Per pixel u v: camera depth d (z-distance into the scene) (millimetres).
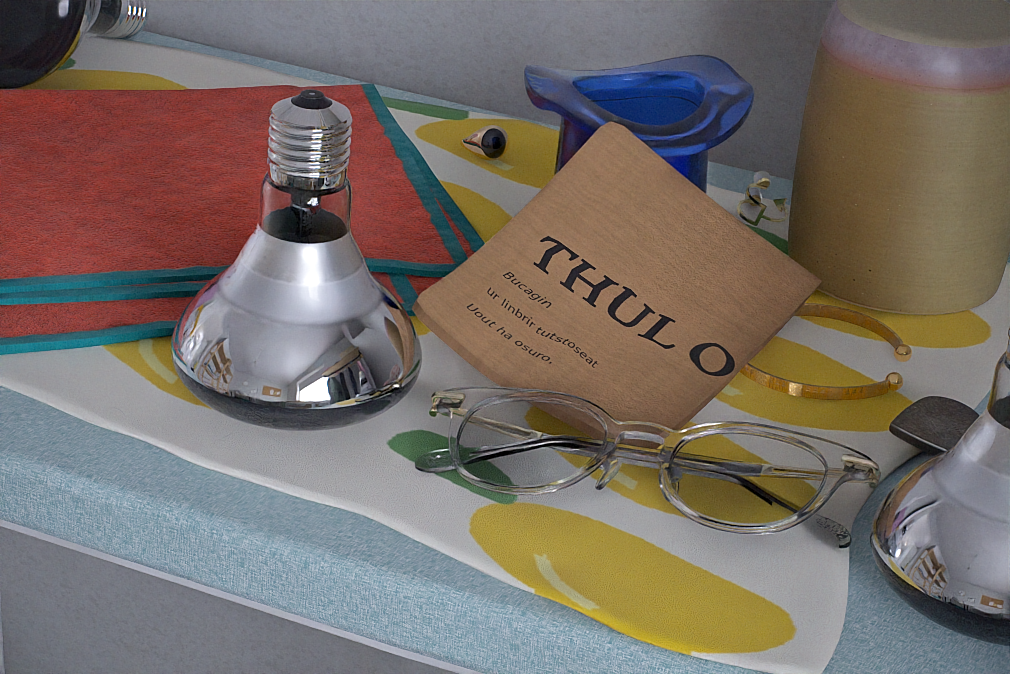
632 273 880
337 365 799
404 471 800
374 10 1150
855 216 903
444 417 835
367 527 773
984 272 916
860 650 726
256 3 1178
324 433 821
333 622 765
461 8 1130
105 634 1385
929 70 876
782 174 1091
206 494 785
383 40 1155
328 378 797
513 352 841
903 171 889
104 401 832
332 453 809
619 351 853
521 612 737
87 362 856
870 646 728
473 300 853
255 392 796
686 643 722
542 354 844
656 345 859
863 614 743
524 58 1125
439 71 1148
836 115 898
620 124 908
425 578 749
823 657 719
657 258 886
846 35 892
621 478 805
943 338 903
